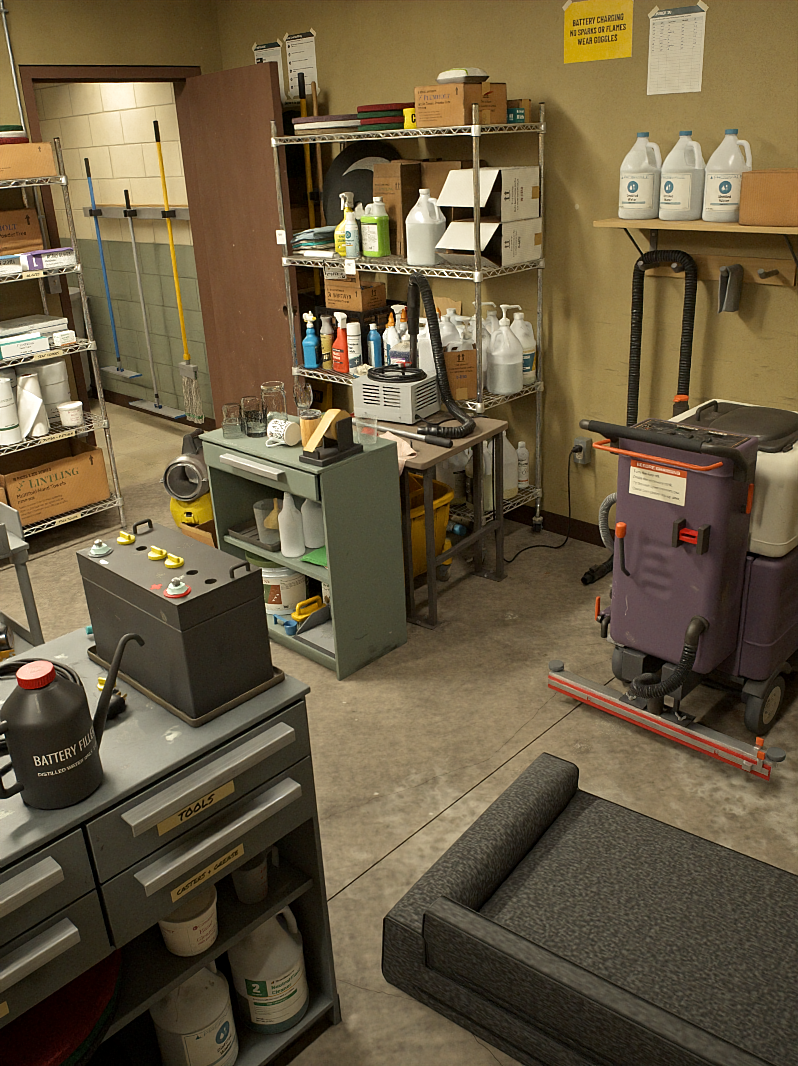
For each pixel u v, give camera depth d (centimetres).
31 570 425.1
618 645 302.9
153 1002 159.0
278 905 177.2
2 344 401.6
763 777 258.1
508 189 357.8
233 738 153.1
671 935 201.1
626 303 370.7
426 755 284.0
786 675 314.3
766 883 213.7
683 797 260.0
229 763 149.5
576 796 246.8
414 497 380.9
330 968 191.0
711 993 186.8
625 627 275.6
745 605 266.2
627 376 381.2
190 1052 172.2
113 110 578.2
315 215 473.7
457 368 379.2
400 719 302.3
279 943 181.7
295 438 317.6
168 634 150.6
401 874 238.4
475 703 308.6
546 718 298.7
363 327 434.7
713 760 274.5
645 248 357.3
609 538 309.4
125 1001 157.6
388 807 262.7
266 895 179.0
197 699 153.0
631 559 266.1
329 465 296.8
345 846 248.9
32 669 132.0
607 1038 169.8
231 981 200.3
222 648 154.3
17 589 407.1
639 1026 164.0
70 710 131.5
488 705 307.2
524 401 423.3
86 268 664.5
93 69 443.5
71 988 151.6
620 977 191.8
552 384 409.2
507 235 364.1
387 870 239.9
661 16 323.7
